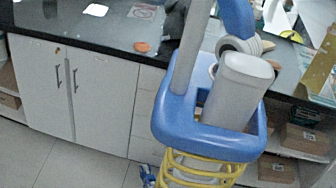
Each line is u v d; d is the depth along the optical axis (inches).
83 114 68.32
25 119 79.79
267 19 168.75
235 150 27.89
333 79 59.30
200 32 25.94
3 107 81.09
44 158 76.43
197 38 26.35
